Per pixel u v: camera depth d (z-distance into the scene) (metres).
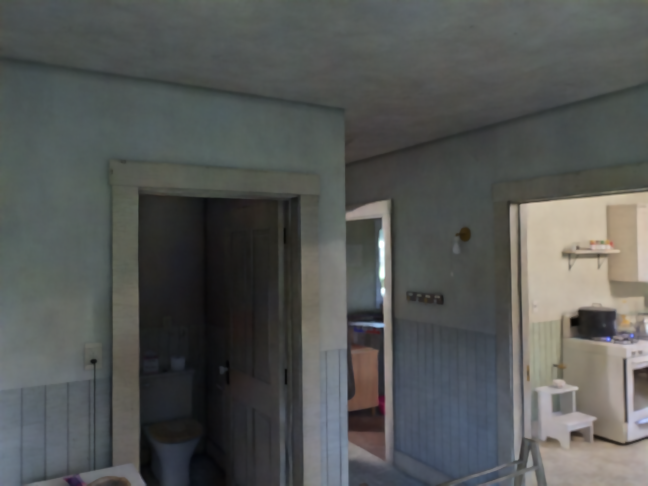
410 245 4.150
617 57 2.246
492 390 3.438
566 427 4.622
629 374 4.661
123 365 2.367
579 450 4.597
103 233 2.355
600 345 4.862
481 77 2.489
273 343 3.007
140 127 2.448
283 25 1.891
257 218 3.193
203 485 3.988
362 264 9.635
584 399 4.996
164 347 4.482
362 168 4.723
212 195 2.697
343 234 2.997
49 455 2.226
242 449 3.379
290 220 2.919
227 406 3.576
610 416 4.778
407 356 4.178
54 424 2.239
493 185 3.408
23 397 2.184
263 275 3.133
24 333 2.191
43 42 2.021
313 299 2.868
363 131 3.597
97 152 2.351
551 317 5.132
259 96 2.756
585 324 5.031
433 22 1.880
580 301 5.368
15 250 2.182
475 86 2.626
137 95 2.445
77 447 2.281
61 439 2.251
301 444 2.828
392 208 4.337
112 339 2.347
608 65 2.343
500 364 3.359
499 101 2.898
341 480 2.949
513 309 3.313
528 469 1.877
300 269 2.841
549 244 5.145
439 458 3.862
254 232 3.255
